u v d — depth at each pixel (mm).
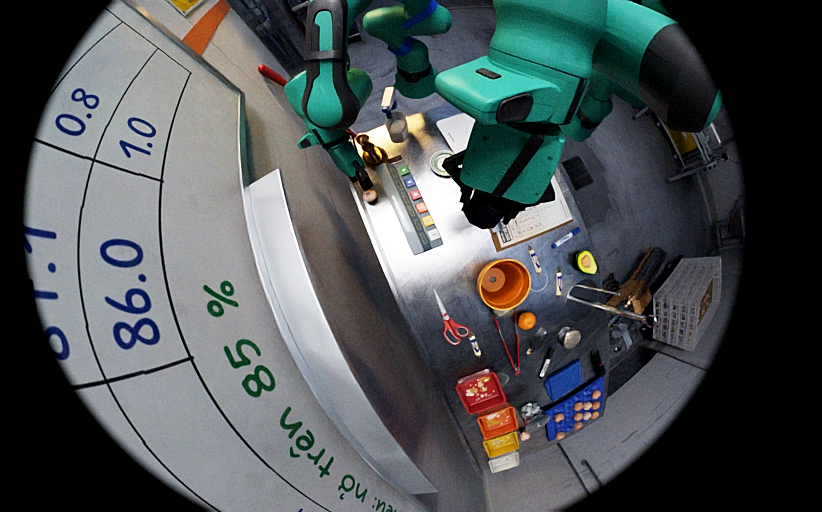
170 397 53
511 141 166
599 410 322
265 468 61
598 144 1331
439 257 628
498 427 453
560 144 143
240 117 279
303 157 563
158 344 72
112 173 71
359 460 147
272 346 181
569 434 342
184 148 159
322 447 129
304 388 180
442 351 575
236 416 88
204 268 149
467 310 585
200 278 140
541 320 528
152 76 101
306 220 439
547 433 375
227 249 188
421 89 681
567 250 547
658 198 1070
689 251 790
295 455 96
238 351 138
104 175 63
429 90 696
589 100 407
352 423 181
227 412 84
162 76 117
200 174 179
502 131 163
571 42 64
